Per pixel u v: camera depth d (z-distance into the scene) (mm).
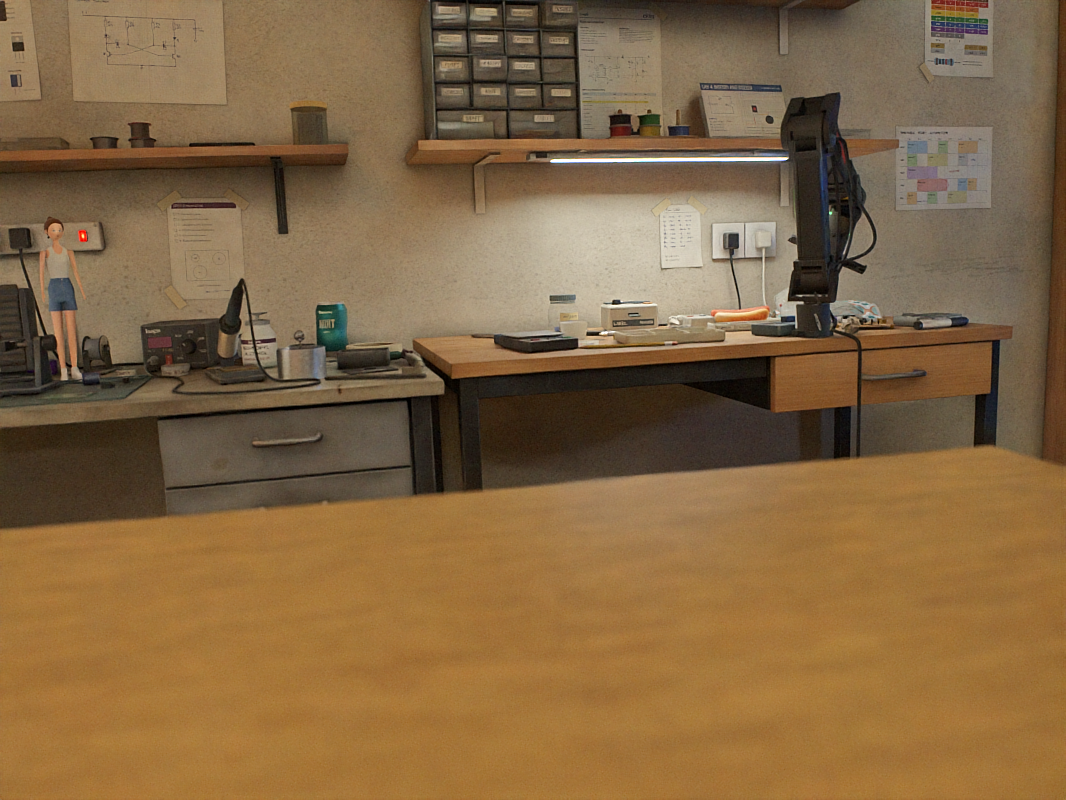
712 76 2036
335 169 1860
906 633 436
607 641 443
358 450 1351
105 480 1832
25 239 1679
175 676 422
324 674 419
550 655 430
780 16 2051
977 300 2303
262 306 1862
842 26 2100
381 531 647
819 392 1579
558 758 339
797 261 1584
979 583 496
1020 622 441
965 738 338
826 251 1567
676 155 1833
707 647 431
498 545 604
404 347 1949
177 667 432
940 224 2243
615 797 313
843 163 1653
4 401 1300
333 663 431
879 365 1603
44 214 1733
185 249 1807
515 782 324
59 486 1811
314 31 1810
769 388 1576
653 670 410
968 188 2247
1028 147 2278
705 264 2098
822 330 1575
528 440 2050
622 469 2119
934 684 383
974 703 364
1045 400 2398
